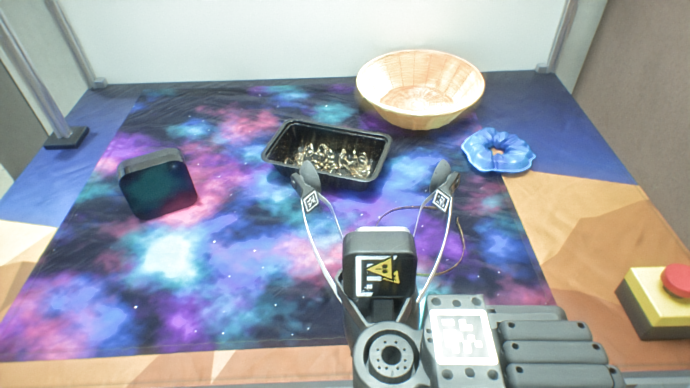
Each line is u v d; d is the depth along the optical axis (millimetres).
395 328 254
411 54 937
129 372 512
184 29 914
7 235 671
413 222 670
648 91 845
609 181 727
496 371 212
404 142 815
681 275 499
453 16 910
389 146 729
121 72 978
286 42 939
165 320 559
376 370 236
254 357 521
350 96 936
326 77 999
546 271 601
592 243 634
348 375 503
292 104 918
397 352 248
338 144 784
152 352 528
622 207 684
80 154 812
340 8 892
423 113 762
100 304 578
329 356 520
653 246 628
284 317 557
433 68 934
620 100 933
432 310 237
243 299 578
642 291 518
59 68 1093
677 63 771
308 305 569
